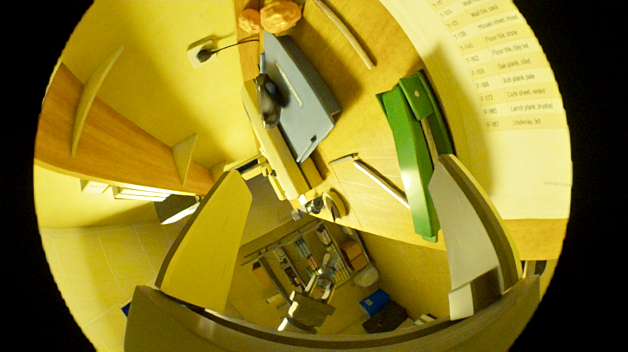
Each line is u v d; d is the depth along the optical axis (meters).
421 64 0.104
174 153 0.672
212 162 1.232
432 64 0.092
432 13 0.058
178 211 0.779
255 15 0.271
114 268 0.611
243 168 8.086
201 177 0.992
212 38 0.330
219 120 0.773
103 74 0.115
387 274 2.273
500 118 0.054
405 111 0.108
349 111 0.241
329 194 0.453
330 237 2.509
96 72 0.105
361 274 2.532
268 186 2.552
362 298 2.808
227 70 0.495
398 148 0.125
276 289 2.411
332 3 0.138
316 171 0.471
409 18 0.080
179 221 2.321
